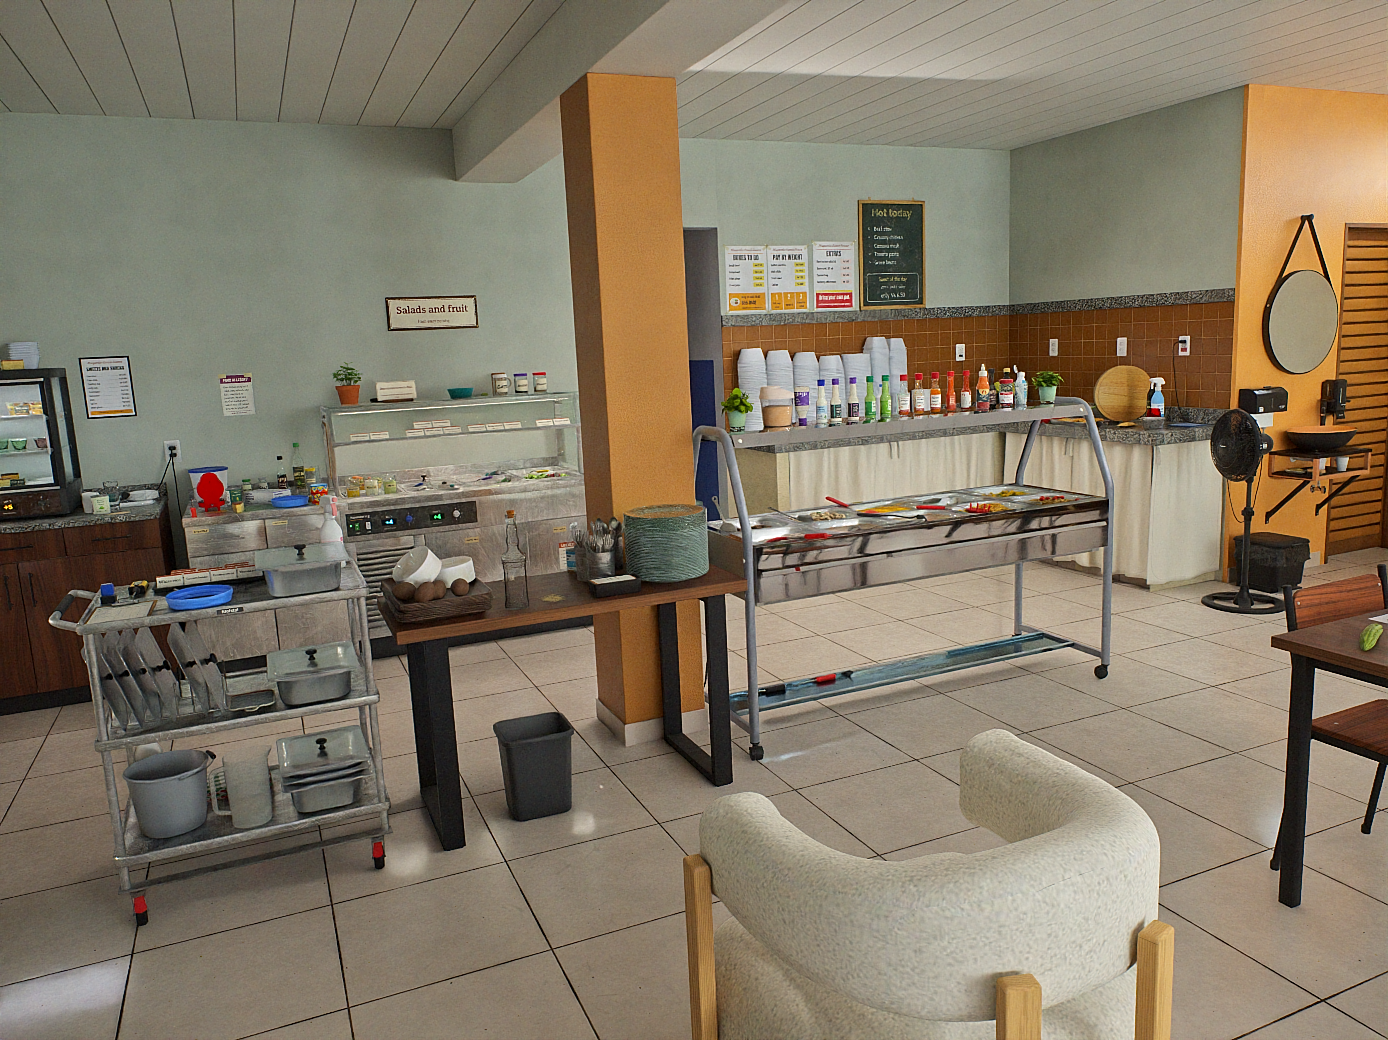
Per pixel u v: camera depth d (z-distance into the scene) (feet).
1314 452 19.307
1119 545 19.963
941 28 13.994
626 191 12.143
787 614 19.023
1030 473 22.028
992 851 5.153
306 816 10.107
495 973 8.485
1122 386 20.809
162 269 17.248
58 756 13.724
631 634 12.970
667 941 8.822
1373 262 20.687
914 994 4.944
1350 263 20.410
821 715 13.892
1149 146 20.362
